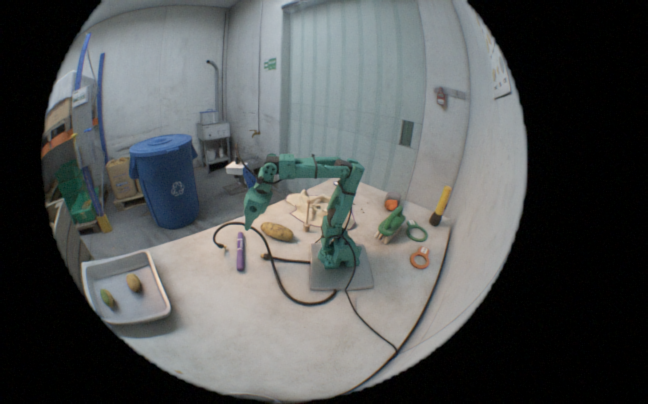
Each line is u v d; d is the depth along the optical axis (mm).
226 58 2916
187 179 1666
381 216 591
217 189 2499
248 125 2740
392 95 1242
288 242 493
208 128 2735
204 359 148
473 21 163
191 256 409
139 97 2164
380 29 1118
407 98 1151
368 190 772
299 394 77
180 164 1546
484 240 145
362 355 163
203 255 420
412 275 331
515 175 80
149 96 2275
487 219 169
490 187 204
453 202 700
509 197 92
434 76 847
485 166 277
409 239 461
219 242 475
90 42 1037
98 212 1215
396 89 1201
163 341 153
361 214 611
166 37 2089
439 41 712
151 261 319
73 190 1256
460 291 129
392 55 1132
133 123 2215
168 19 1958
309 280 369
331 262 389
